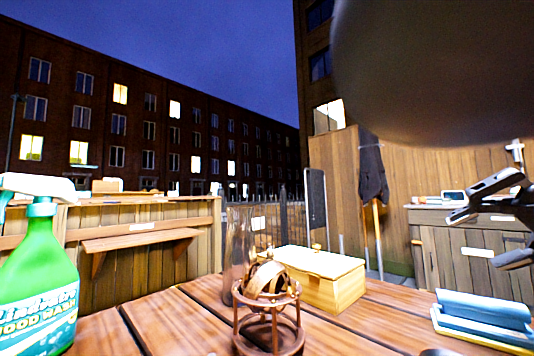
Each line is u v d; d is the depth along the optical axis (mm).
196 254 1853
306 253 552
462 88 68
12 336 260
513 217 1502
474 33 58
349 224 2908
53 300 296
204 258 1905
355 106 110
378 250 2288
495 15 54
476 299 323
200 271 1863
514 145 1840
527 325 311
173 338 332
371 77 90
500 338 291
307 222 2671
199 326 361
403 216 2458
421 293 459
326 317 379
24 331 268
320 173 2984
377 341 316
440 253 1773
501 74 60
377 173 2266
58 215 1197
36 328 278
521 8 50
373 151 2330
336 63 111
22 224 1145
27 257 283
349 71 101
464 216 301
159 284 1610
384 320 365
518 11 51
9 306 260
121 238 1331
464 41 61
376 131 114
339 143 3085
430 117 83
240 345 287
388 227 2564
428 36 66
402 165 2502
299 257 518
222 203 2061
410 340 314
